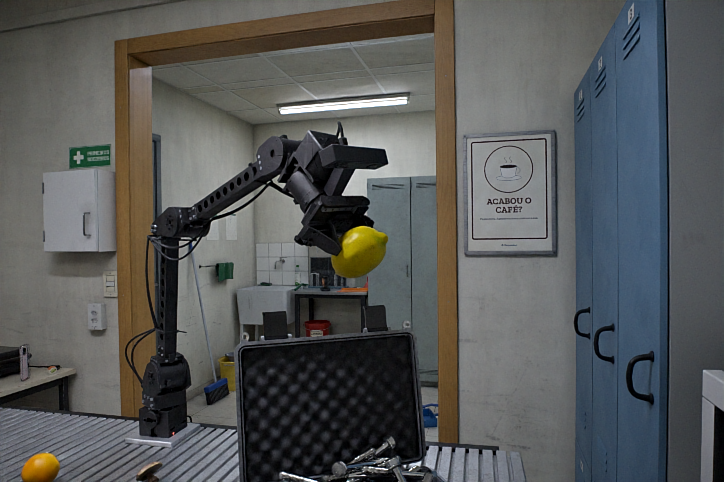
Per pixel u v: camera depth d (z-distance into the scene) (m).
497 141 1.831
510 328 1.842
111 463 1.105
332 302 5.220
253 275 5.399
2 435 1.255
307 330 4.915
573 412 1.791
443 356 1.894
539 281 1.814
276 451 0.810
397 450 0.878
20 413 1.426
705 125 0.850
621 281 1.140
